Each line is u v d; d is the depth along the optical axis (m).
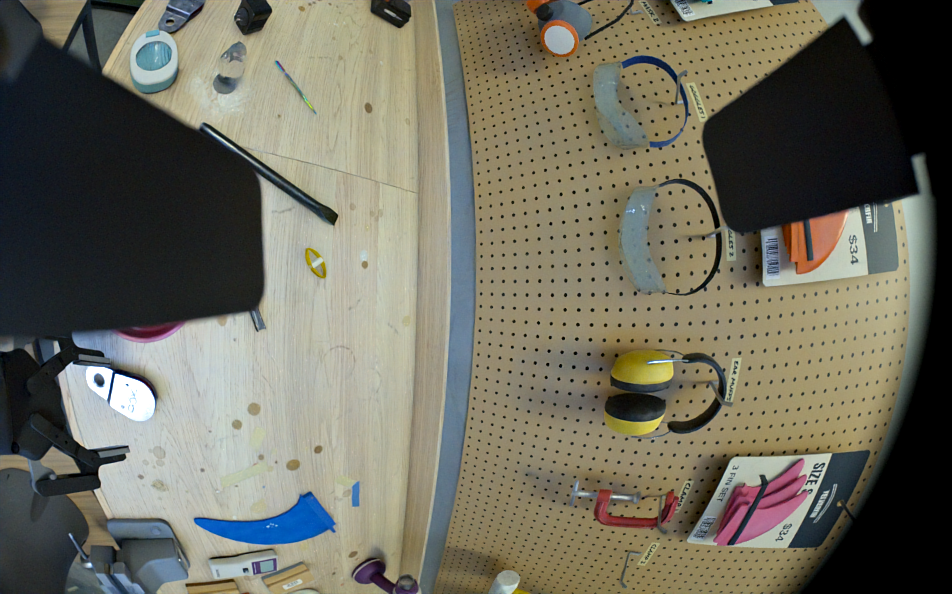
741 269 0.185
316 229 0.517
